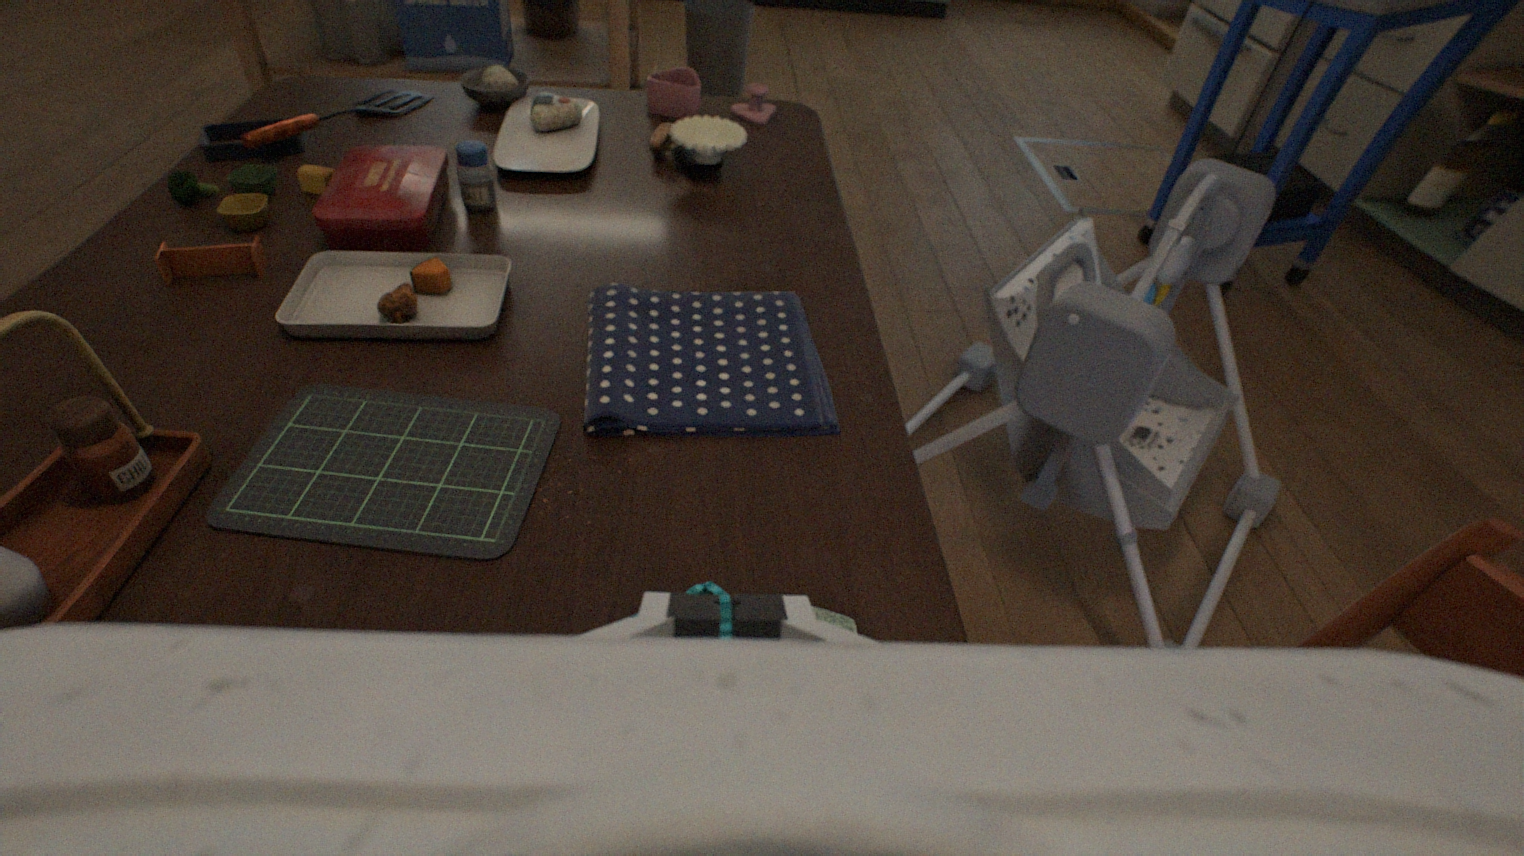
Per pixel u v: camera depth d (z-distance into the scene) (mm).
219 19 3689
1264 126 2529
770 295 895
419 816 69
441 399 732
